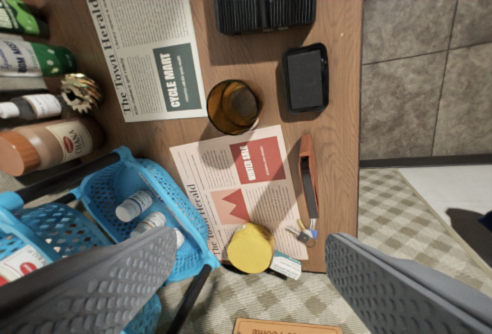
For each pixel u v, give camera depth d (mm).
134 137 472
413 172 916
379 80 945
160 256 99
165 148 463
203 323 456
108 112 465
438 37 847
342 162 381
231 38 350
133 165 407
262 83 364
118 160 390
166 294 537
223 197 471
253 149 412
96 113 473
